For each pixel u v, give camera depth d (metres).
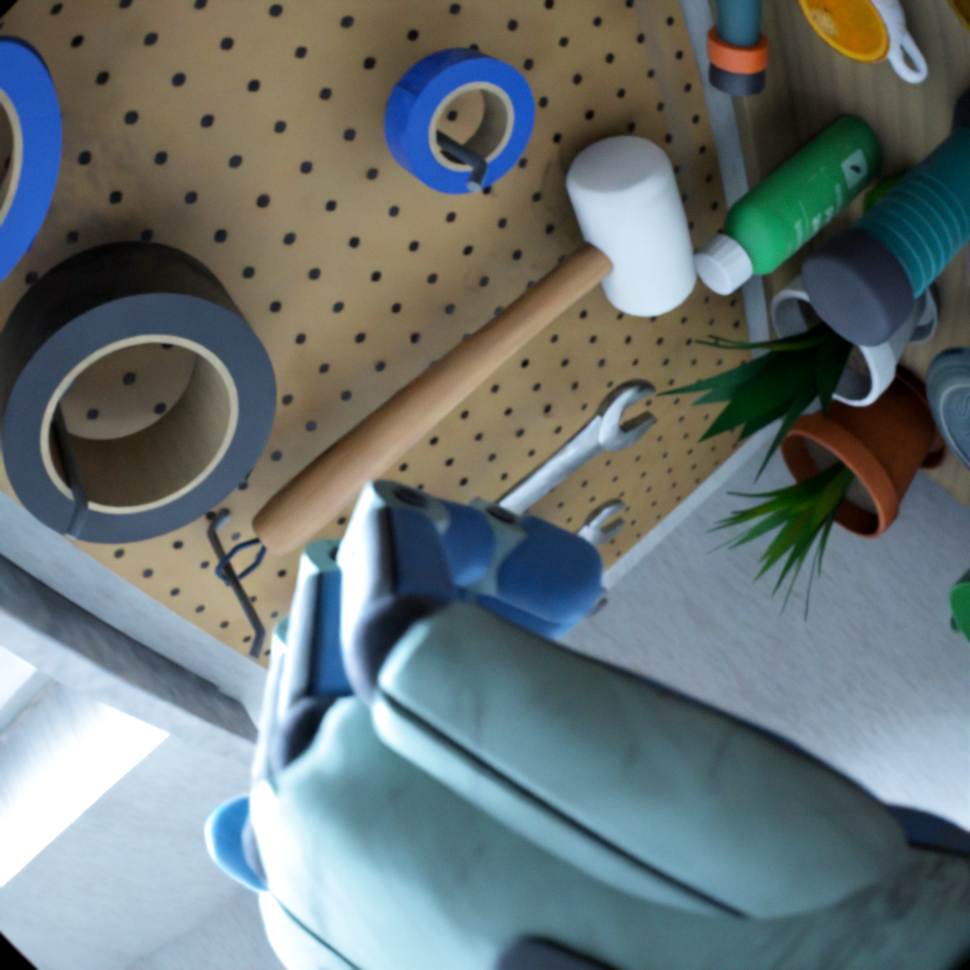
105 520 0.317
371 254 0.405
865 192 0.538
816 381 0.562
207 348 0.298
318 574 0.117
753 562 0.789
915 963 0.052
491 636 0.077
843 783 0.067
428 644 0.076
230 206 0.343
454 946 0.070
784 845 0.062
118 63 0.268
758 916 0.061
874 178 0.506
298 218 0.368
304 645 0.100
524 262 0.470
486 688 0.073
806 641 0.733
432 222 0.415
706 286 0.587
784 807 0.064
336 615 0.106
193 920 0.758
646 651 0.781
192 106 0.302
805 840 0.062
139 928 0.707
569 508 0.652
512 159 0.350
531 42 0.379
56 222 0.294
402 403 0.424
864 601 0.731
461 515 0.116
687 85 0.455
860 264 0.318
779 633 0.746
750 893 0.062
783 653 0.735
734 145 0.547
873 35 0.357
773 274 0.643
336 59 0.328
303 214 0.368
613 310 0.542
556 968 0.064
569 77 0.406
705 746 0.069
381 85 0.349
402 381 0.469
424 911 0.071
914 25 0.362
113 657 0.440
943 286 0.534
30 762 0.588
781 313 0.599
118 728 0.576
